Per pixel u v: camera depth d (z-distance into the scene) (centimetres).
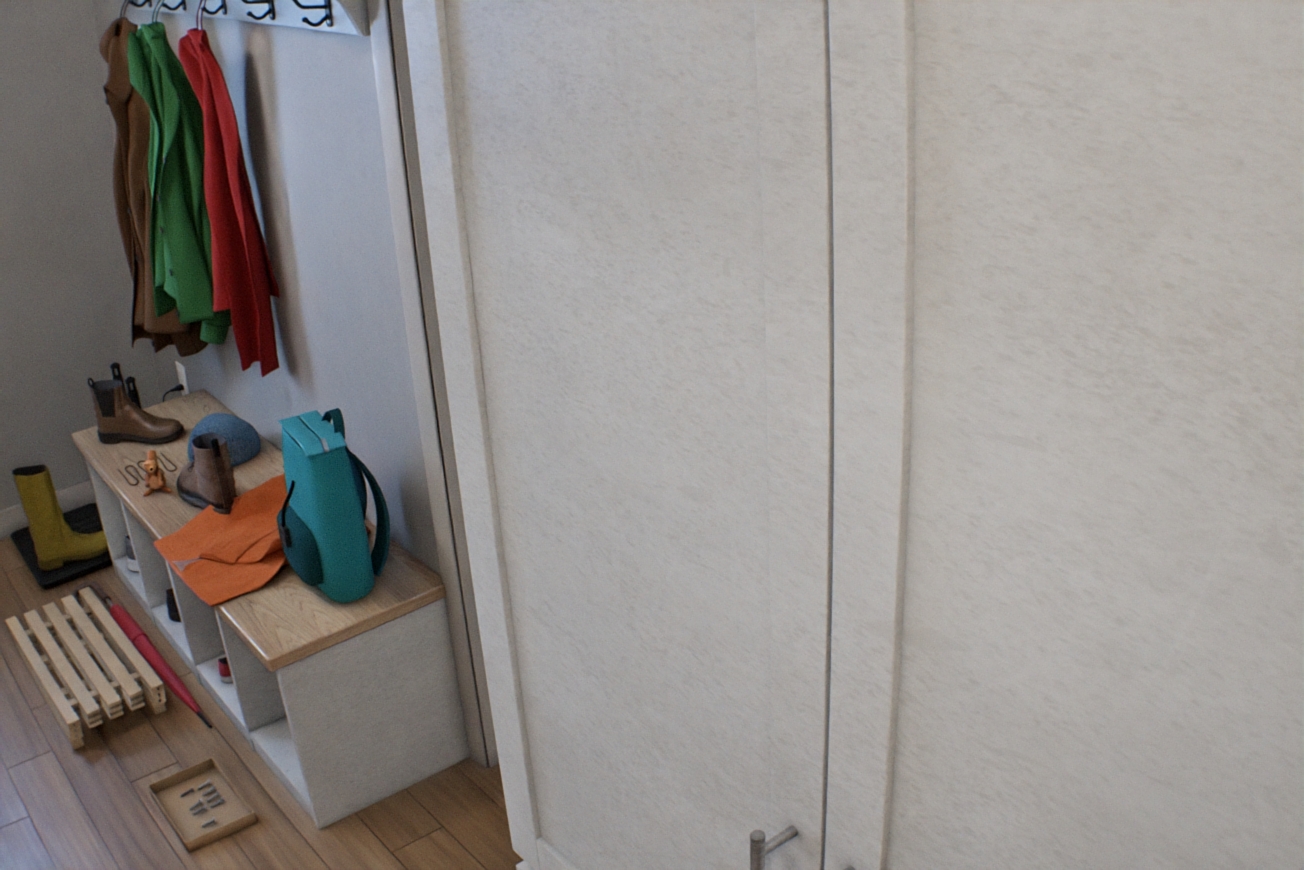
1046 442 70.0
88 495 409.6
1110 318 64.0
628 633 113.0
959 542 77.8
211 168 283.4
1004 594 76.0
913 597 82.6
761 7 75.7
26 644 322.4
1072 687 73.6
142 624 346.8
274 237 292.5
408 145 229.2
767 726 100.4
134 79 291.8
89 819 274.3
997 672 78.4
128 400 340.6
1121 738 71.5
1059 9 60.3
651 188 91.1
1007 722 78.9
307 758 263.7
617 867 130.1
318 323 286.2
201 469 295.9
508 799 144.9
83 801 279.9
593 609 116.6
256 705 292.5
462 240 113.7
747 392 89.8
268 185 286.4
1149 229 60.4
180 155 302.6
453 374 122.2
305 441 257.5
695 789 112.3
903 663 85.3
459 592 268.2
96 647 320.4
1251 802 64.8
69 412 398.7
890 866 93.2
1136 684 69.6
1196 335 60.1
